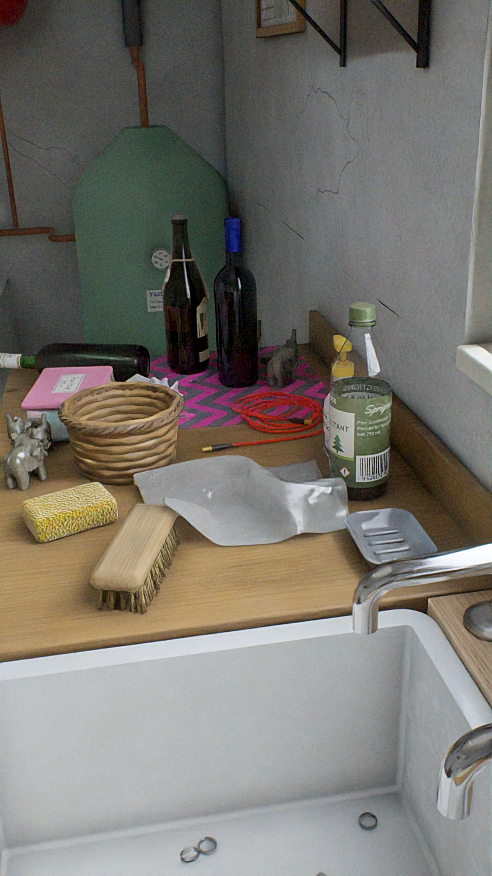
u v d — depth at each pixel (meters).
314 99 1.623
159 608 0.937
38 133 2.625
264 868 0.908
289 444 1.320
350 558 1.016
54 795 0.920
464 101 0.981
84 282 2.459
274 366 1.521
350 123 1.414
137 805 0.946
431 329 1.144
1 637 0.899
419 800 0.936
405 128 1.173
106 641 0.896
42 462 1.227
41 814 0.927
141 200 2.264
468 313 1.034
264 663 0.901
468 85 0.966
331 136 1.536
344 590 0.956
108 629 0.906
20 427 1.255
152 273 2.337
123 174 2.285
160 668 0.881
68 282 2.822
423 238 1.145
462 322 1.046
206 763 0.940
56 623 0.919
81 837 0.948
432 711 0.870
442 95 1.042
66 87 2.586
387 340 1.332
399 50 1.164
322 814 0.970
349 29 1.363
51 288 2.820
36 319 2.853
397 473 1.216
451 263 1.059
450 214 1.050
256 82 2.149
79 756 0.906
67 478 1.238
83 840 0.947
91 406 1.289
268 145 2.082
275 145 2.000
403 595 0.944
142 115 2.375
